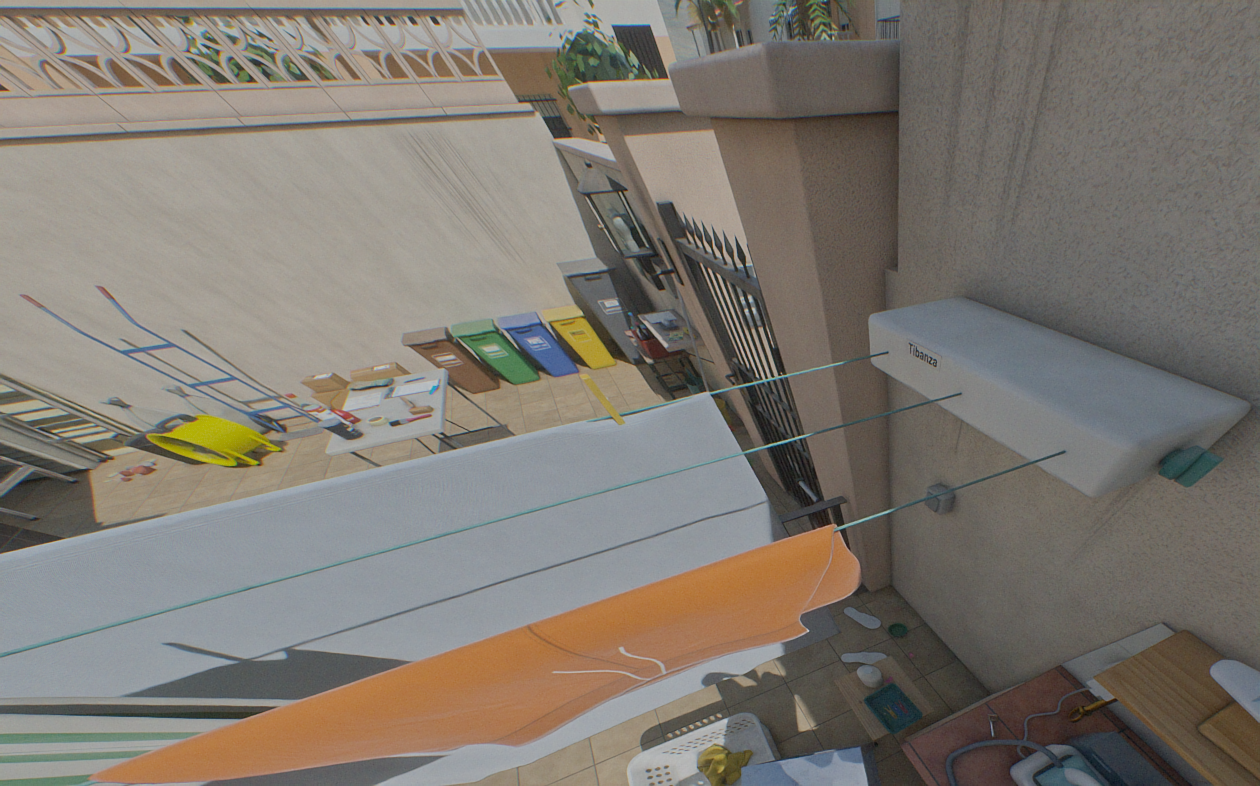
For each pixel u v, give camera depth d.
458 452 0.434
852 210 0.607
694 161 1.210
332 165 2.689
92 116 2.262
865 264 0.683
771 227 0.701
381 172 2.792
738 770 1.610
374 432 2.130
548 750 1.378
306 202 2.768
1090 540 0.670
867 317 0.769
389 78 2.538
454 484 0.461
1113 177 0.365
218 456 3.075
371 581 0.524
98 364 2.984
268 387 3.472
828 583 0.444
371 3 2.312
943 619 1.730
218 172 2.541
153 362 3.086
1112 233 0.391
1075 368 0.424
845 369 0.850
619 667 0.357
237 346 3.196
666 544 0.714
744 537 0.797
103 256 2.621
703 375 2.639
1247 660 0.549
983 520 0.933
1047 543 0.776
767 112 0.476
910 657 1.925
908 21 0.433
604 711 1.301
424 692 0.268
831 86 0.466
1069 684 0.983
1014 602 1.050
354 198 2.836
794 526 2.538
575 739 1.407
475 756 1.164
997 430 0.464
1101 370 0.420
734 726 1.620
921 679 1.853
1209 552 0.502
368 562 0.499
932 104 0.464
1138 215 0.366
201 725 0.405
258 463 3.175
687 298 1.673
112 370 3.036
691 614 0.326
